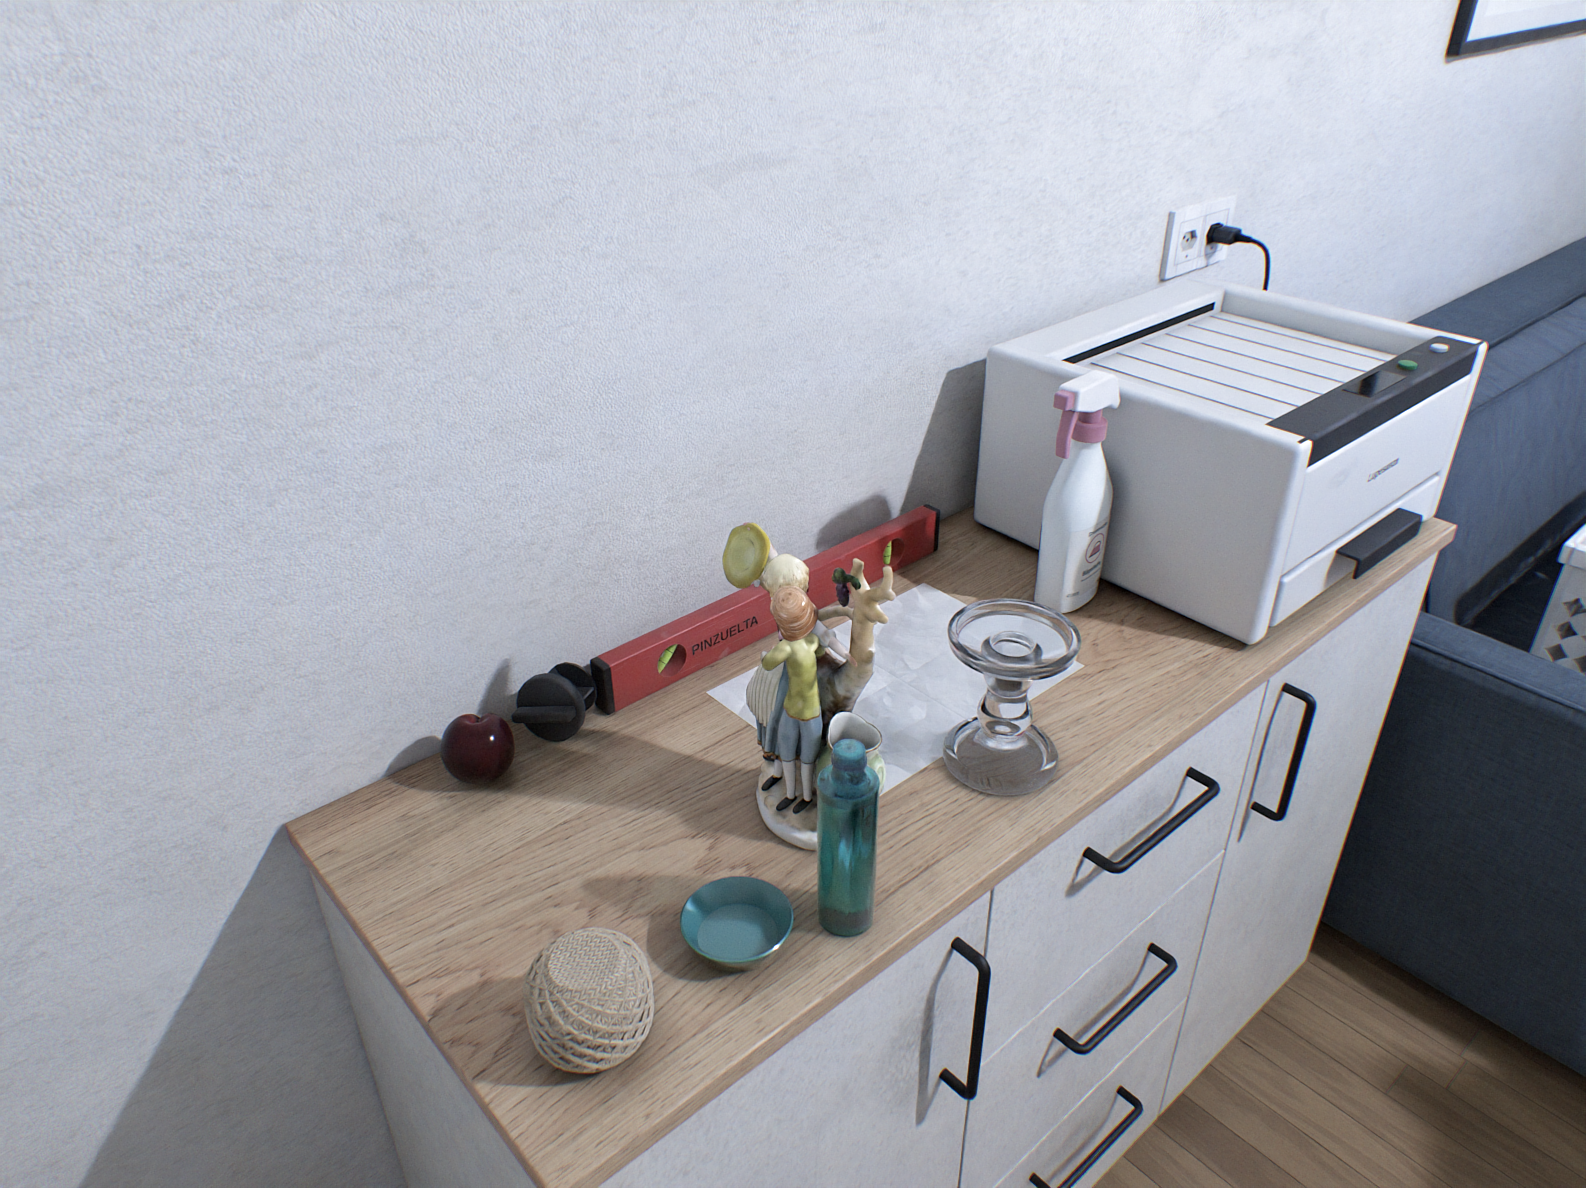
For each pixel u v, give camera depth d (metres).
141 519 0.764
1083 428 1.092
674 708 1.047
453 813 0.929
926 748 0.994
